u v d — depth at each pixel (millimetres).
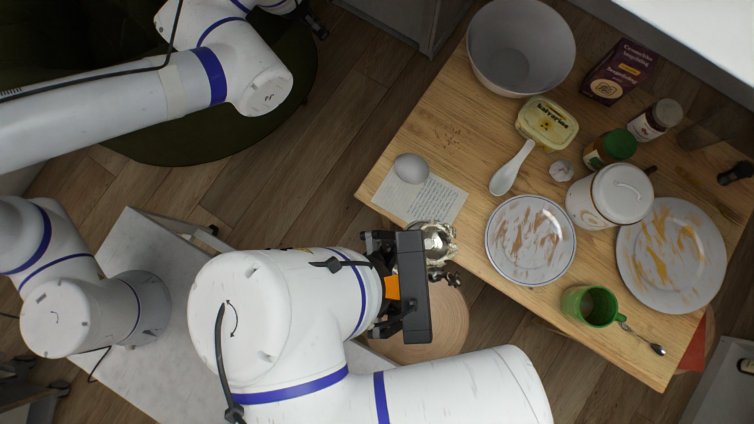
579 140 922
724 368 1456
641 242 872
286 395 287
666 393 1508
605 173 761
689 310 828
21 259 727
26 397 1332
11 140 400
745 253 1601
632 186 729
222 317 293
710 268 850
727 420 1421
